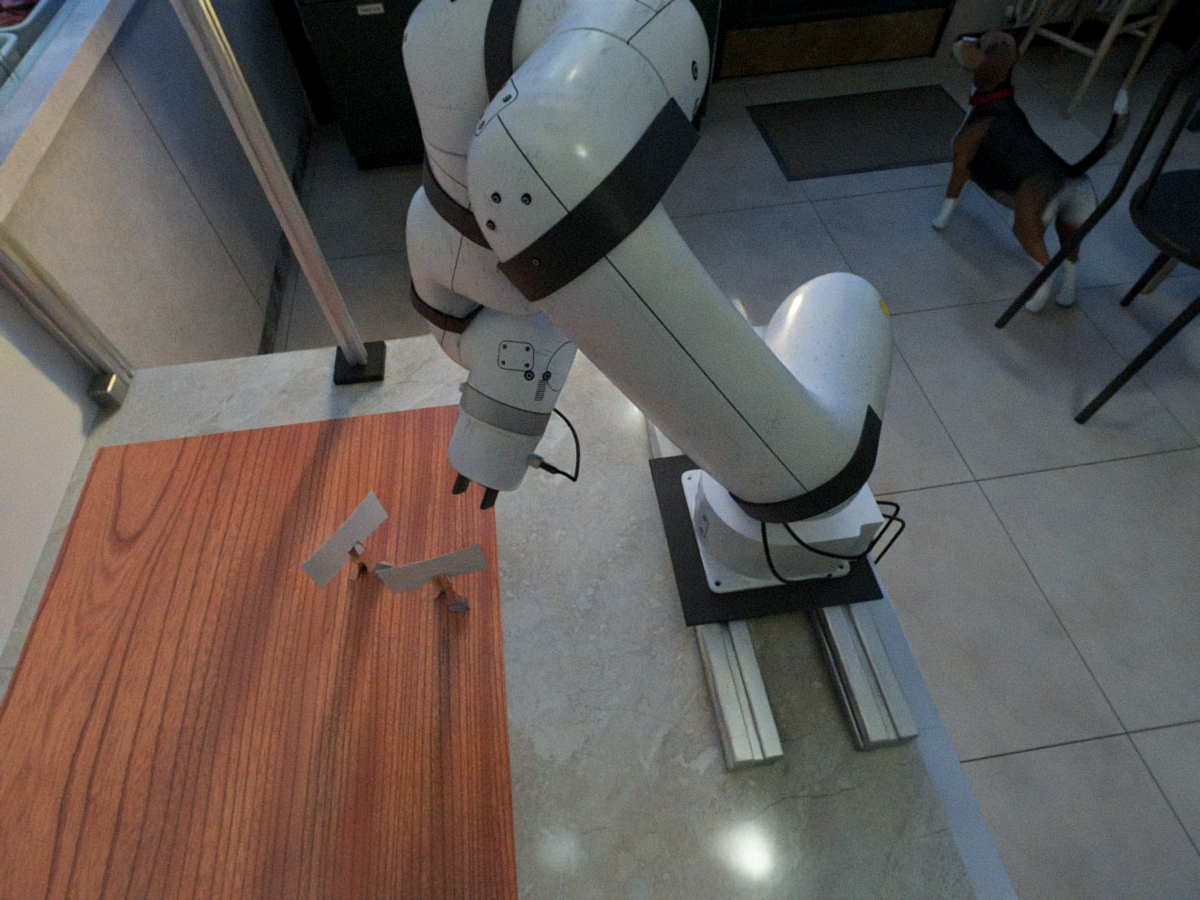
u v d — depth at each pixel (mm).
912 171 2394
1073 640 1391
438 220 435
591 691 576
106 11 1251
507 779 537
